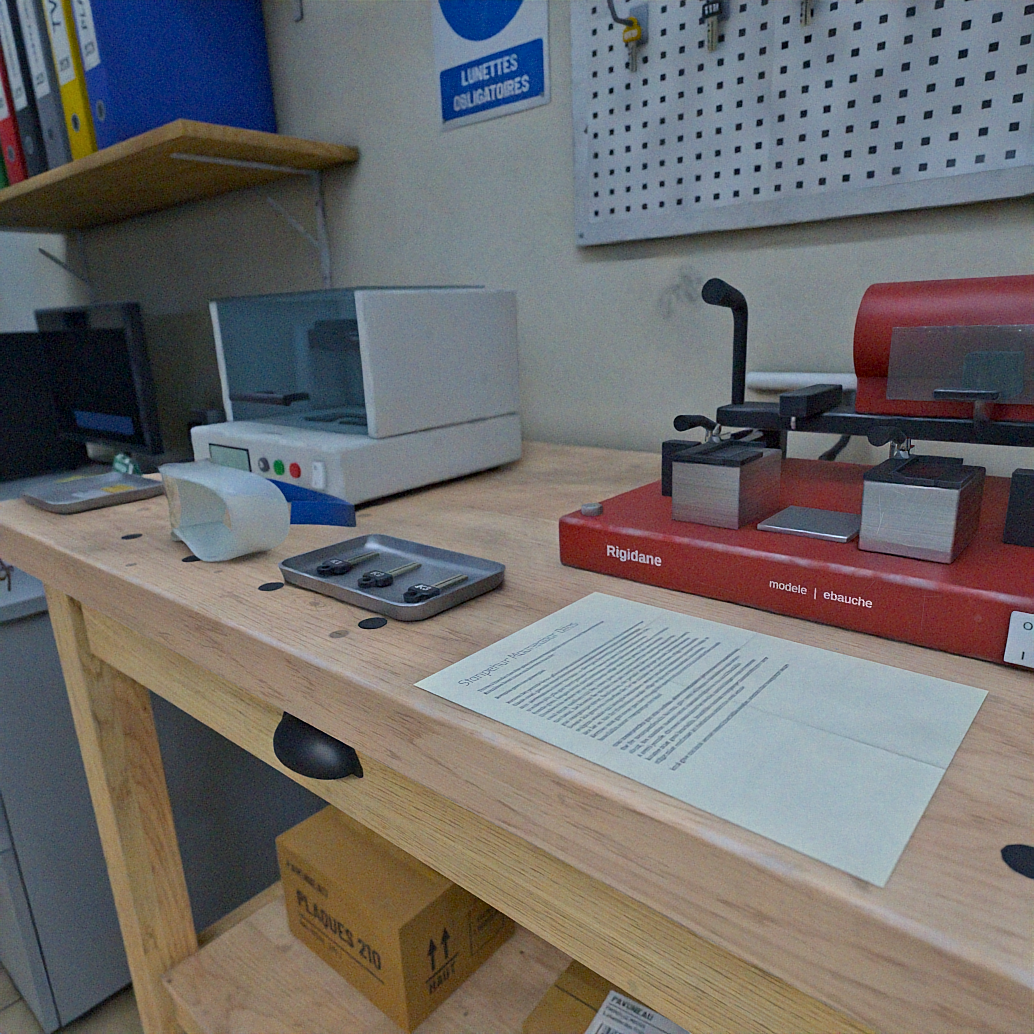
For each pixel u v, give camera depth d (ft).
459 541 2.161
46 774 3.700
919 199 2.416
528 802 1.137
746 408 2.189
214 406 5.765
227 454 2.883
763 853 0.895
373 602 1.637
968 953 0.755
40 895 3.765
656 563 1.720
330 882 3.161
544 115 3.292
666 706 1.223
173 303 5.798
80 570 2.203
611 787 1.030
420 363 2.636
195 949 3.482
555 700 1.257
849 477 2.149
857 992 0.845
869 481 1.489
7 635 3.482
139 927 3.258
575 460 3.230
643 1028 2.660
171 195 4.977
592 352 3.419
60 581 2.348
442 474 2.796
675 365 3.165
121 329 4.963
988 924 0.783
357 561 1.953
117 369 5.148
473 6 3.391
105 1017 4.101
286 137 3.773
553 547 2.069
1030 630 1.249
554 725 1.182
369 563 1.972
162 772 3.231
